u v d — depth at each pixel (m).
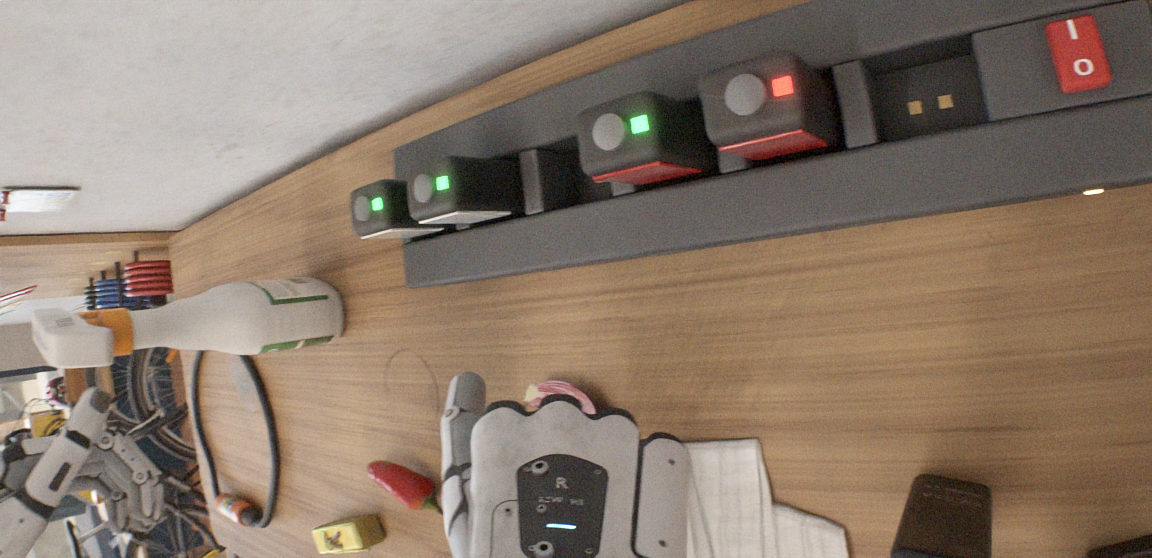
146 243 0.760
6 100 0.261
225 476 0.664
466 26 0.314
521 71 0.343
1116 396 0.182
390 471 0.403
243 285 0.421
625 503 0.179
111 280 0.961
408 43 0.323
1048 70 0.159
